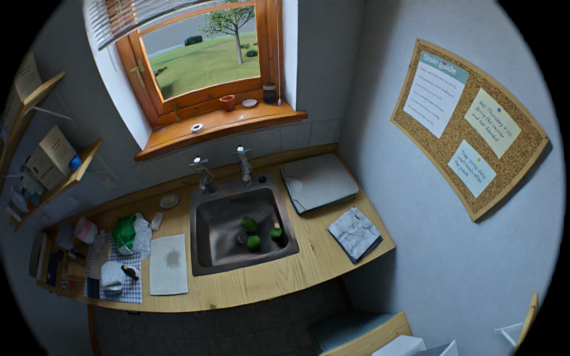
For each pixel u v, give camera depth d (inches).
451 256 11.75
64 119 9.66
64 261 12.76
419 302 16.30
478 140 7.10
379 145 22.25
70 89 7.70
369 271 31.21
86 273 17.01
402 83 14.18
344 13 13.39
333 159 31.81
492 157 5.96
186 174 29.06
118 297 15.94
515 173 3.66
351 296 41.86
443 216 13.13
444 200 12.84
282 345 37.31
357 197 28.23
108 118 14.95
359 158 28.30
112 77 12.39
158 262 21.24
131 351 26.78
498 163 5.40
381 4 9.73
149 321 37.59
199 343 36.02
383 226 24.51
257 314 43.83
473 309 6.57
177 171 27.74
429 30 6.94
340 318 36.17
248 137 27.12
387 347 15.03
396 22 9.89
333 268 21.21
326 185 28.37
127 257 21.12
